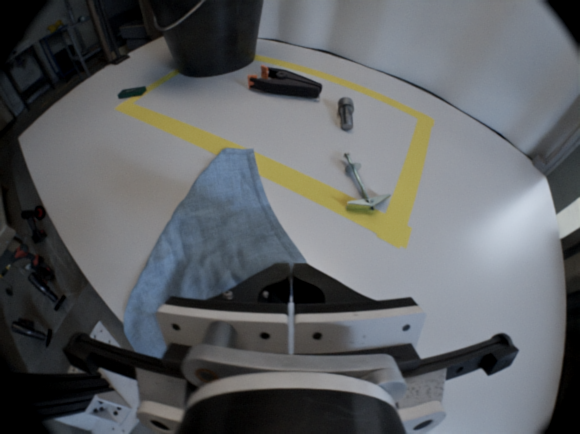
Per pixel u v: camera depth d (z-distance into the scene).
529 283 0.244
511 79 0.337
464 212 0.303
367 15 0.421
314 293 0.106
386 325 0.062
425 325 0.218
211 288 0.188
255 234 0.242
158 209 0.271
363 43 0.488
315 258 0.254
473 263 0.260
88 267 0.219
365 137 0.366
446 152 0.373
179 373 0.056
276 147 0.337
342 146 0.349
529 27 0.220
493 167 0.373
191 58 0.399
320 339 0.062
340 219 0.282
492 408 0.156
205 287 0.193
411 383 0.053
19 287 0.719
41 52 1.611
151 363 0.058
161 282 0.218
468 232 0.285
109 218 0.257
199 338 0.062
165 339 0.062
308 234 0.268
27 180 1.116
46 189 0.272
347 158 0.317
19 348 0.547
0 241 0.650
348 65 0.524
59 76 1.950
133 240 0.246
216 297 0.089
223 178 0.295
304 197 0.294
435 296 0.236
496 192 0.336
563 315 0.211
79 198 0.269
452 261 0.260
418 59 0.457
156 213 0.268
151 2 0.277
